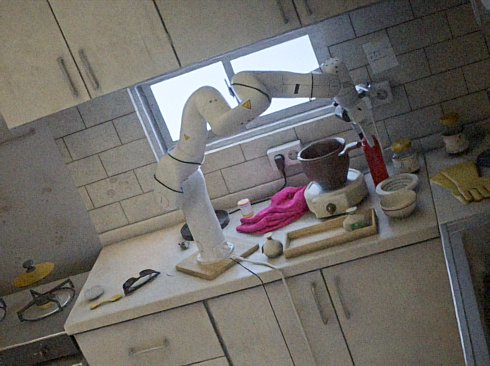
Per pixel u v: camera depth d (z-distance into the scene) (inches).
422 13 114.88
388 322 112.43
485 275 102.52
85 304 124.29
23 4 111.97
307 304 113.42
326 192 117.23
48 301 131.77
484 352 80.24
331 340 115.24
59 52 114.19
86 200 137.68
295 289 112.73
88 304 123.89
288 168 129.06
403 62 118.52
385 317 112.17
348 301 112.11
